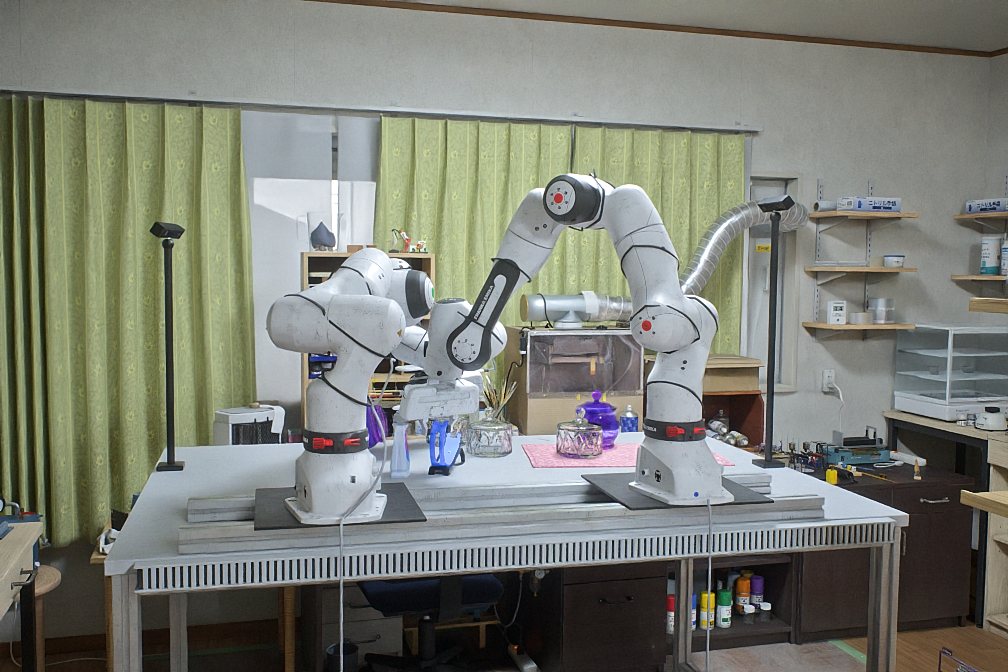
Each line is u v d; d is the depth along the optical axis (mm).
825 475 3789
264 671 3371
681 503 1824
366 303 1746
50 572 3102
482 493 1969
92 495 3402
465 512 1776
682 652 2938
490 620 3603
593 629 3201
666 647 3544
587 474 2085
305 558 1643
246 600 3679
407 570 1691
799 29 4036
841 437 4056
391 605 2881
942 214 4413
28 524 2439
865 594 3702
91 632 3535
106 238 3414
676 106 4020
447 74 3750
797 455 3702
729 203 4053
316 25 3604
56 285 3332
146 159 3423
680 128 3997
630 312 3662
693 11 3771
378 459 2457
